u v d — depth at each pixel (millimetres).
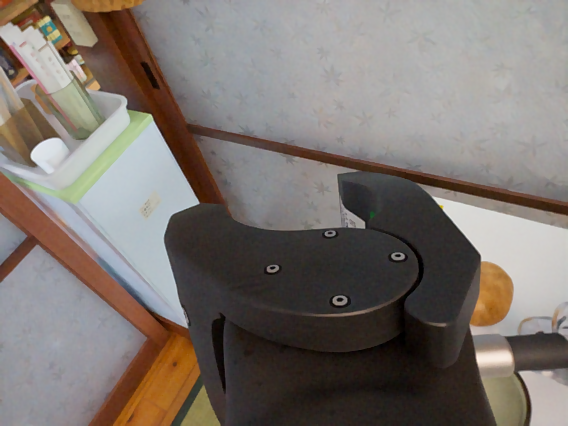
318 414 81
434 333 87
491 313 546
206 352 143
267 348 103
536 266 631
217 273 115
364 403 81
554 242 648
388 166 870
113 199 959
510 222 683
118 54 946
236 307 107
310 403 84
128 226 1020
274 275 110
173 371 1424
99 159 924
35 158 869
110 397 1320
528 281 619
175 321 1395
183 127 1100
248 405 94
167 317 1407
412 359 93
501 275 575
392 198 144
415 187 151
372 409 80
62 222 1052
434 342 88
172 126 1121
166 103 1051
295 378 93
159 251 1142
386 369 92
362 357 96
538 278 619
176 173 1123
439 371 91
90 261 1112
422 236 118
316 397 85
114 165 938
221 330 134
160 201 1095
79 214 922
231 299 107
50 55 835
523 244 656
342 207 190
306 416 82
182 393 1373
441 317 87
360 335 95
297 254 118
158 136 1032
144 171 1021
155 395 1387
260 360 99
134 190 1008
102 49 966
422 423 78
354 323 93
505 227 680
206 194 1341
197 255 126
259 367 98
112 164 934
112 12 885
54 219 1066
